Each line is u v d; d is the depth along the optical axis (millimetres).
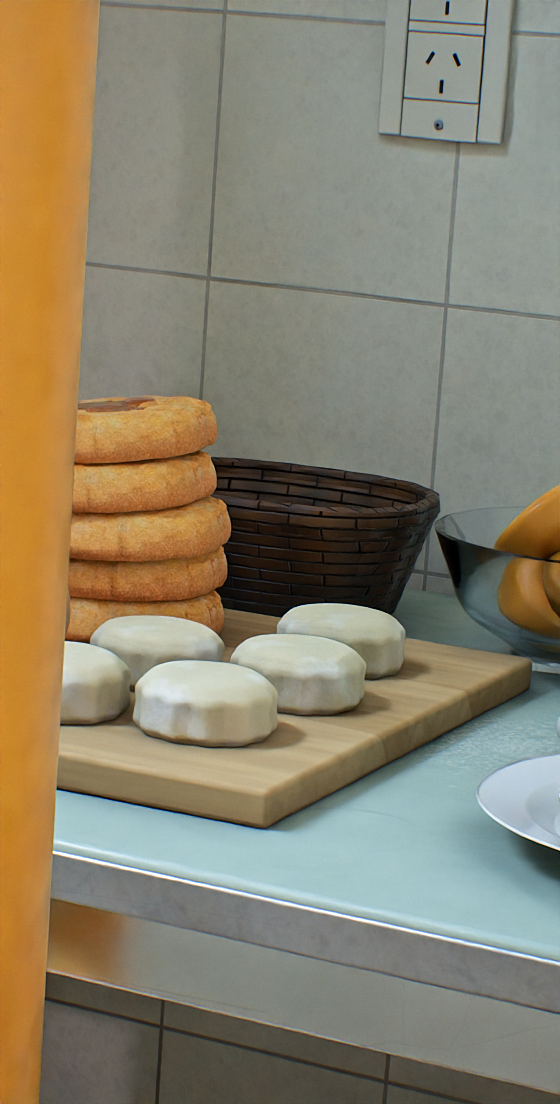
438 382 1627
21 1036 587
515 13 1578
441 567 1641
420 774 1230
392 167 1623
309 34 1636
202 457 1372
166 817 1139
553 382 1596
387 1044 1105
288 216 1656
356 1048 1706
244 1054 1741
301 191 1650
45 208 549
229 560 1493
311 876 1075
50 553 570
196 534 1343
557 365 1594
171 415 1350
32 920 584
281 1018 1125
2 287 545
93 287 1720
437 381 1627
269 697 1198
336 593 1489
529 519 1424
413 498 1561
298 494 1598
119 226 1707
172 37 1675
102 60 1698
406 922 1037
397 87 1609
